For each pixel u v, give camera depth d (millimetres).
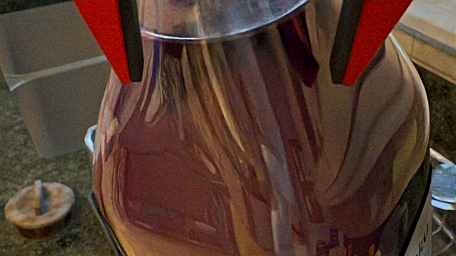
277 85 107
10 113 1038
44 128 1294
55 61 1657
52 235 769
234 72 107
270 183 111
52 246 754
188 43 107
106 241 756
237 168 112
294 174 110
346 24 95
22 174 886
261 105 108
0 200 838
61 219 770
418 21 814
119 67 102
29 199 789
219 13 113
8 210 769
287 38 107
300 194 111
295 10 106
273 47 106
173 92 112
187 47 107
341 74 103
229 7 114
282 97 108
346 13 94
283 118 108
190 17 114
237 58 106
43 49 1628
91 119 1336
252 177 111
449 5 832
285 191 111
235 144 110
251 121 108
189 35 109
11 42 1582
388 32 95
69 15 1618
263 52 106
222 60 106
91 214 801
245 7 113
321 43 111
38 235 763
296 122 109
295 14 107
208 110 110
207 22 112
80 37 1658
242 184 112
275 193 111
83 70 1276
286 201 111
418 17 813
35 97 1255
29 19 1577
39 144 1298
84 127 1337
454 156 861
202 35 108
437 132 878
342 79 104
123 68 102
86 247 749
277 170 110
